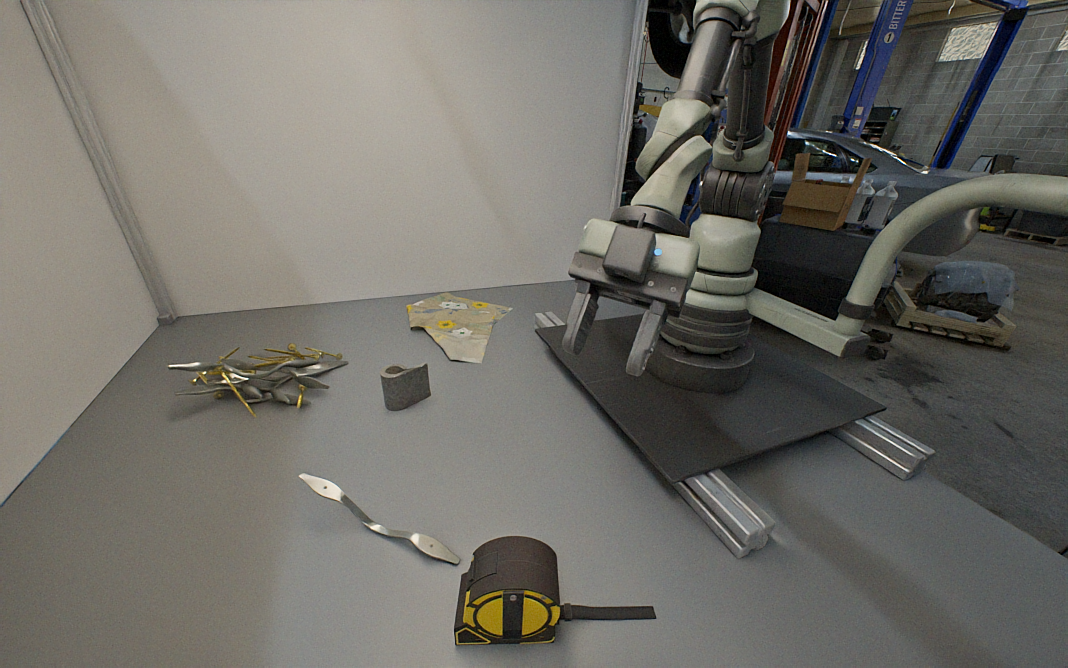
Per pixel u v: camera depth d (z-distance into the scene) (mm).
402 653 327
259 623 340
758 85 426
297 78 731
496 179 954
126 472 471
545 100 917
